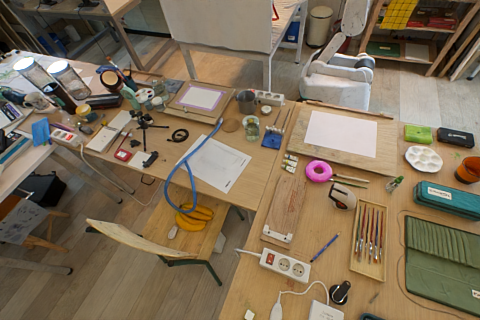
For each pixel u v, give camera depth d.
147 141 1.094
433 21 1.898
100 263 1.500
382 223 0.764
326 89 1.765
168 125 1.144
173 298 1.344
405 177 0.862
